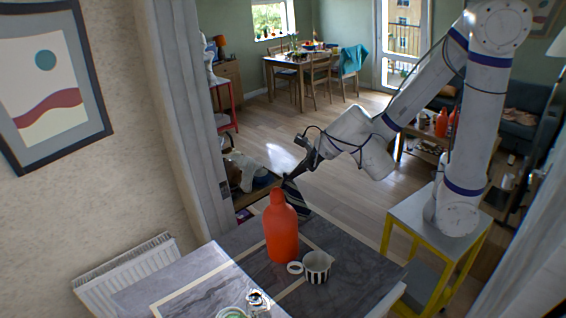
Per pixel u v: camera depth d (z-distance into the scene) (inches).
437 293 42.11
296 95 177.86
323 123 155.02
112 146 40.93
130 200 46.04
